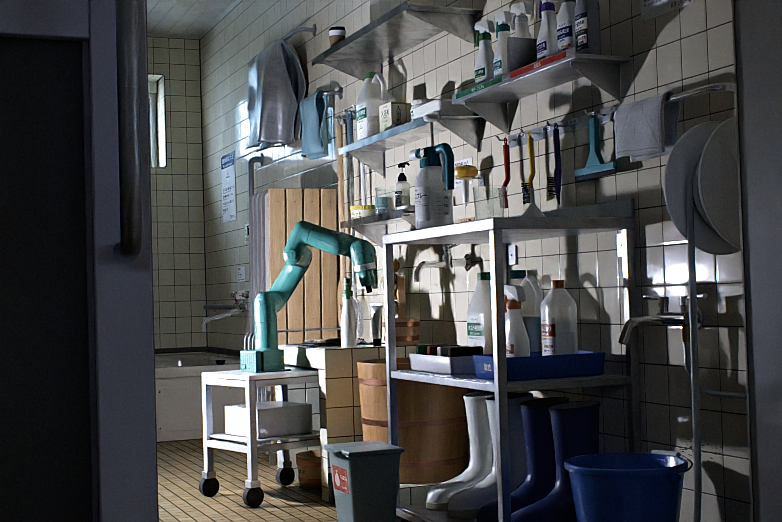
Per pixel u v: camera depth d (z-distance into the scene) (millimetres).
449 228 3067
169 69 7287
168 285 7231
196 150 7332
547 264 3421
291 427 4022
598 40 3003
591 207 3167
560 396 3365
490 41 3567
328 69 5153
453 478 3455
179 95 7304
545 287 3433
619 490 2581
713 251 2408
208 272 7257
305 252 4085
